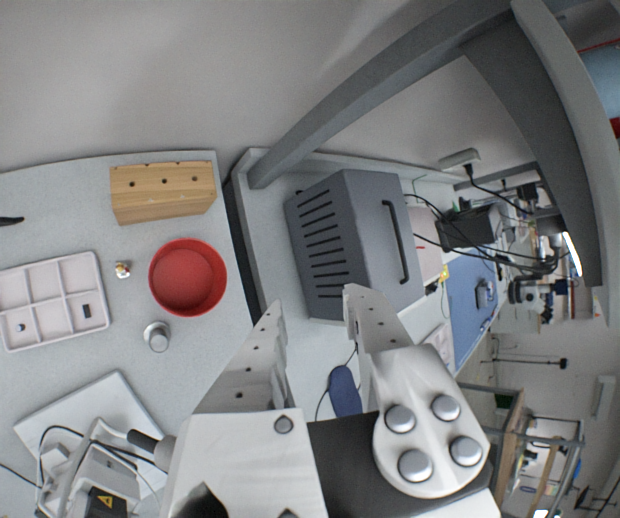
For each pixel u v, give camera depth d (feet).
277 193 1.425
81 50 0.343
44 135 0.535
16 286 0.511
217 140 1.092
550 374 9.467
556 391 9.131
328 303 1.256
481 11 0.323
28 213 0.561
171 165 0.724
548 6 0.233
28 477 0.357
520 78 0.353
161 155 0.901
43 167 0.595
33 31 0.200
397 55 0.519
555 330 9.261
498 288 4.138
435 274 1.958
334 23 0.543
